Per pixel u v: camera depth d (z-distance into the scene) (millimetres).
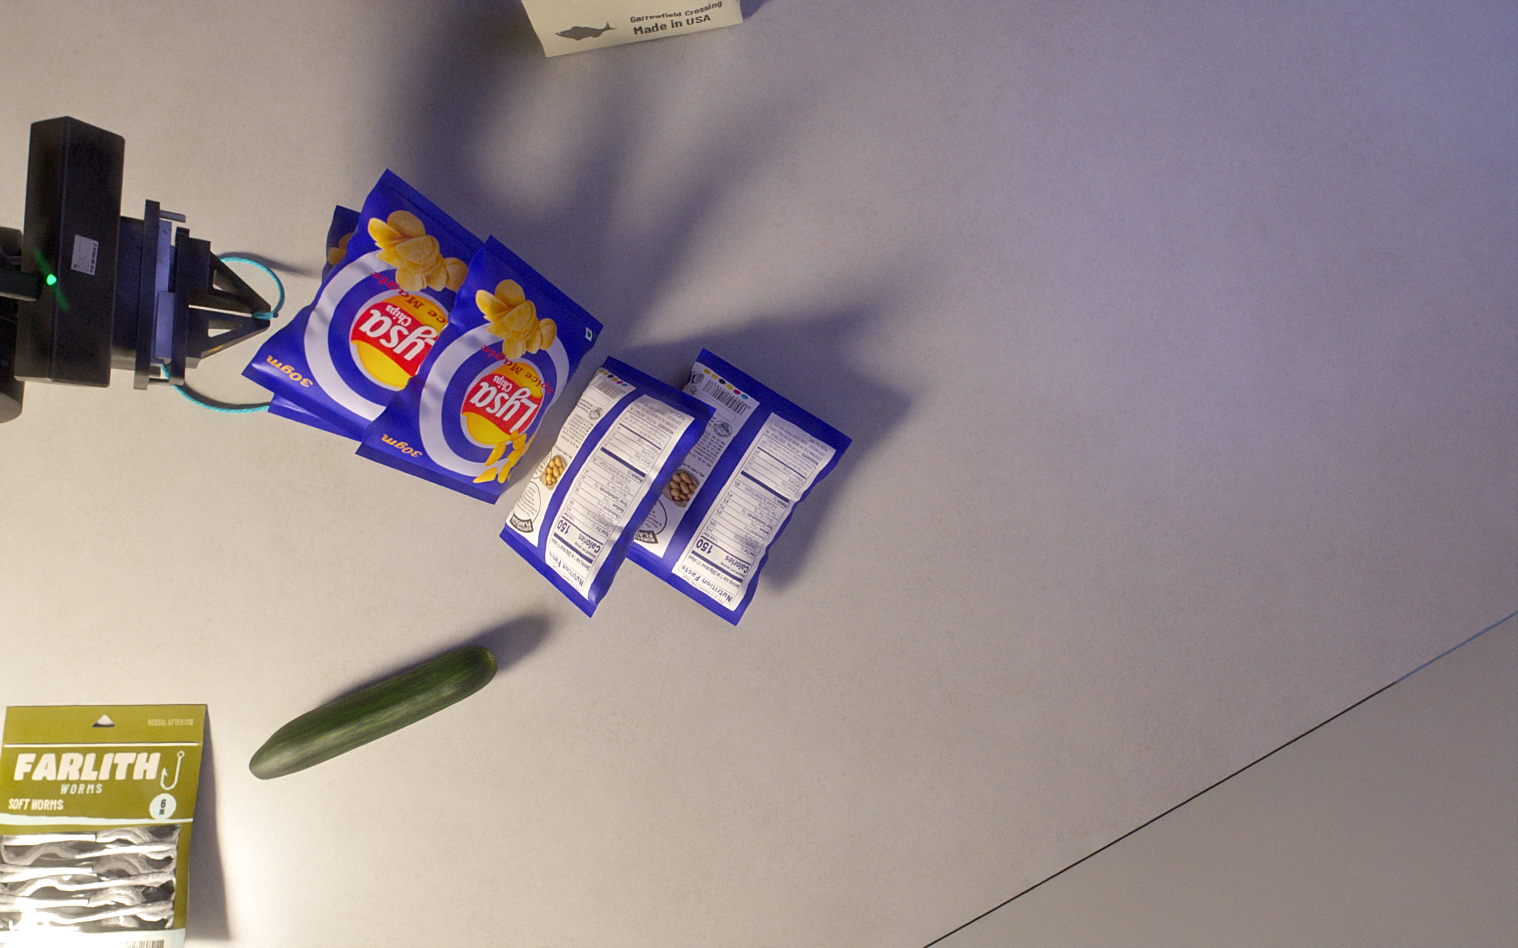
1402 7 602
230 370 591
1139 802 580
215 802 580
